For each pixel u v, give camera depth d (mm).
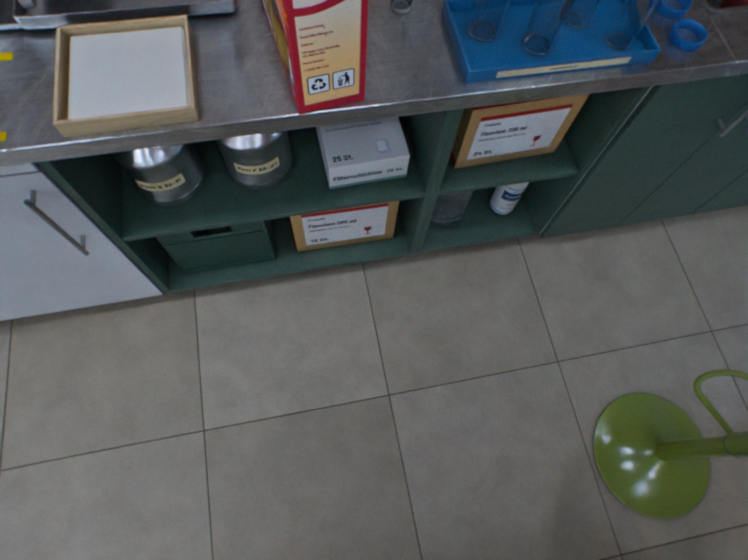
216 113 882
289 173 1336
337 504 1480
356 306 1715
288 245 1654
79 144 850
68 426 1519
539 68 939
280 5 726
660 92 1083
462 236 1703
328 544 1439
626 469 1539
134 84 871
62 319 1641
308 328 1676
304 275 1747
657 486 1520
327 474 1509
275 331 1666
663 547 1485
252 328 1666
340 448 1540
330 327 1682
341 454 1533
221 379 1598
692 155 1385
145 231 1249
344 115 917
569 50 981
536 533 1480
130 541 1414
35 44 917
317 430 1556
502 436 1580
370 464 1527
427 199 1361
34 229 1128
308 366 1629
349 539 1447
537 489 1526
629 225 1897
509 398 1626
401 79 935
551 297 1767
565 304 1760
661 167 1415
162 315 1665
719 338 1745
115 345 1619
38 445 1495
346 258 1649
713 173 1521
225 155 1212
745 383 1689
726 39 1023
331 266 1648
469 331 1704
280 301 1706
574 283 1793
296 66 787
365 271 1765
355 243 1671
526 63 961
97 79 871
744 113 1158
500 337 1702
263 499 1474
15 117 856
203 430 1538
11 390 1549
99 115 843
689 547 1489
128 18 926
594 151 1306
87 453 1495
